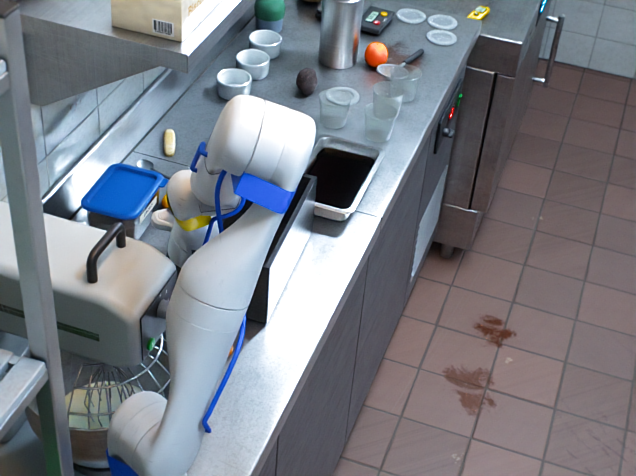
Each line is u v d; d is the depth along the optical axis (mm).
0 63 938
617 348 3287
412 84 2673
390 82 2673
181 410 1284
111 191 2097
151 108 2399
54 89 1857
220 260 1226
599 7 4504
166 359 1644
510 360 3210
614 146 4199
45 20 1714
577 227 3761
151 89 2377
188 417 1294
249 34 2817
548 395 3106
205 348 1257
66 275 1392
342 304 2051
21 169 1020
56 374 1210
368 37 2852
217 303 1233
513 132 3586
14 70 956
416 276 3248
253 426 1756
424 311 3357
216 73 2646
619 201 3904
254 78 2626
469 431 2977
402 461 2875
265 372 1854
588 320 3379
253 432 1746
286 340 1920
